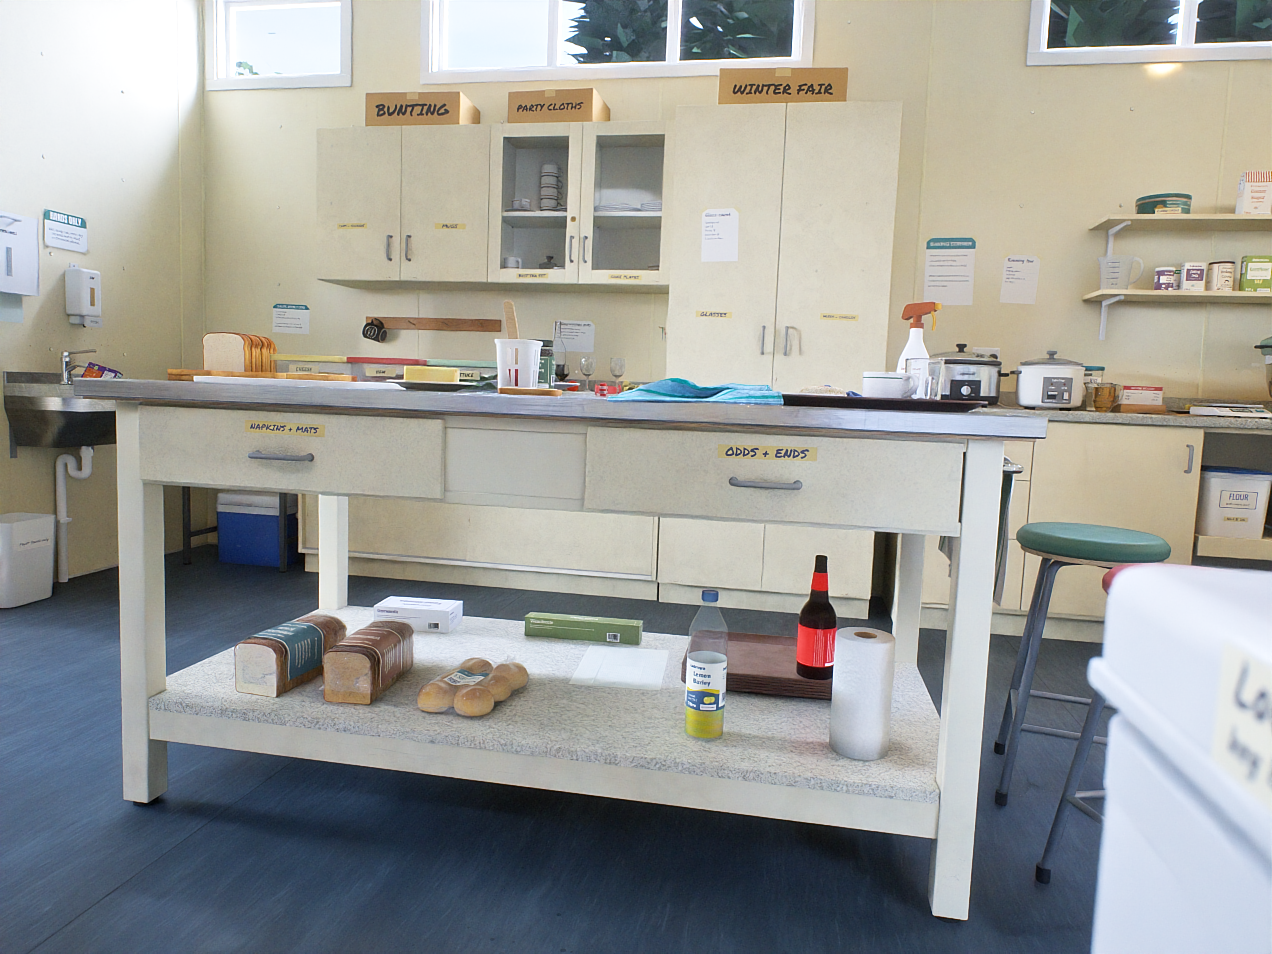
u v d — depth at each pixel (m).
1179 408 3.599
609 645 2.219
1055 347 3.692
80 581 3.627
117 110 3.804
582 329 4.069
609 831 1.741
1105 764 2.161
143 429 1.665
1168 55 3.504
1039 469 3.197
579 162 3.668
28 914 1.406
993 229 3.698
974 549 1.412
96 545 3.820
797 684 1.856
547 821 1.772
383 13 4.124
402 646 1.890
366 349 4.288
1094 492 3.169
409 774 1.960
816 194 3.326
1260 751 0.242
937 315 3.770
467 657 2.077
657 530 3.597
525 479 1.548
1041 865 1.615
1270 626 0.266
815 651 1.883
